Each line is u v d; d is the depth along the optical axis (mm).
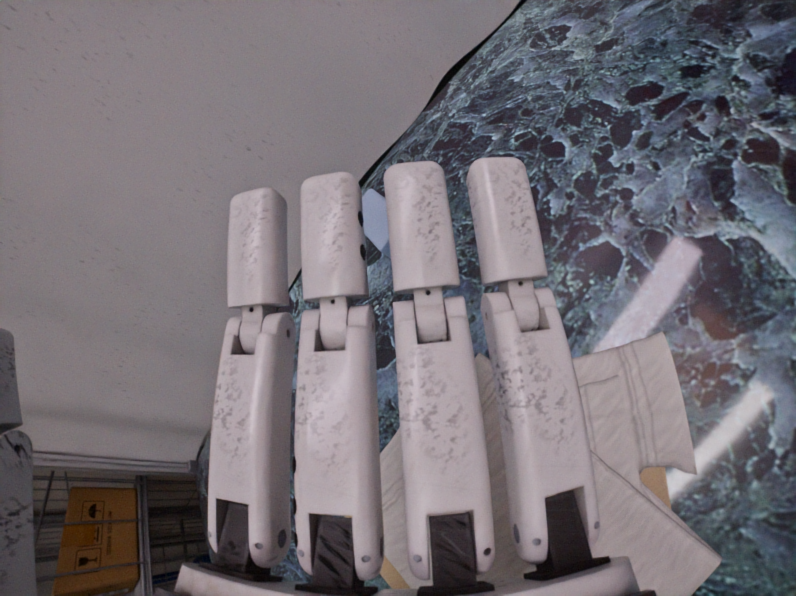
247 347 59
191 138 188
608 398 101
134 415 300
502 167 56
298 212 287
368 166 295
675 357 90
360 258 59
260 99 200
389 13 200
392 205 58
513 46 213
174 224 218
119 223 184
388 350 202
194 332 297
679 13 106
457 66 395
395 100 250
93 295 202
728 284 79
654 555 60
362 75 219
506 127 192
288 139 237
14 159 106
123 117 145
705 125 93
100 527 337
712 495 61
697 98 97
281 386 56
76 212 155
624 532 72
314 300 62
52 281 168
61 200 142
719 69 88
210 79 168
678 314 93
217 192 229
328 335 57
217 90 177
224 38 151
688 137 100
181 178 202
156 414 322
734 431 64
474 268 177
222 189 230
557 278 140
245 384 51
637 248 114
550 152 161
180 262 240
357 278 58
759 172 73
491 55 230
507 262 54
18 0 66
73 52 99
